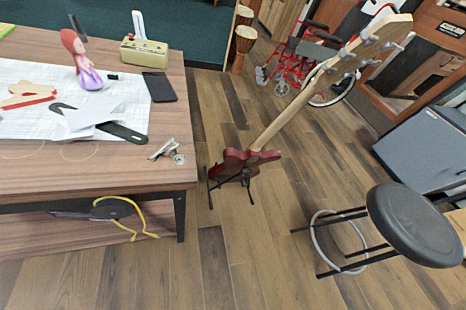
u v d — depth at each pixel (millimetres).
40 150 299
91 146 325
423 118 1437
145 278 816
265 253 1008
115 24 1649
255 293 880
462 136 1245
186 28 1785
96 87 403
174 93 462
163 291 802
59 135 309
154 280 819
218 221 1057
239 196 1194
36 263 761
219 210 1100
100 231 727
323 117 2122
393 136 1640
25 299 691
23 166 277
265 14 3720
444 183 1339
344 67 380
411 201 684
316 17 3035
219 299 832
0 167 268
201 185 1178
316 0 2913
